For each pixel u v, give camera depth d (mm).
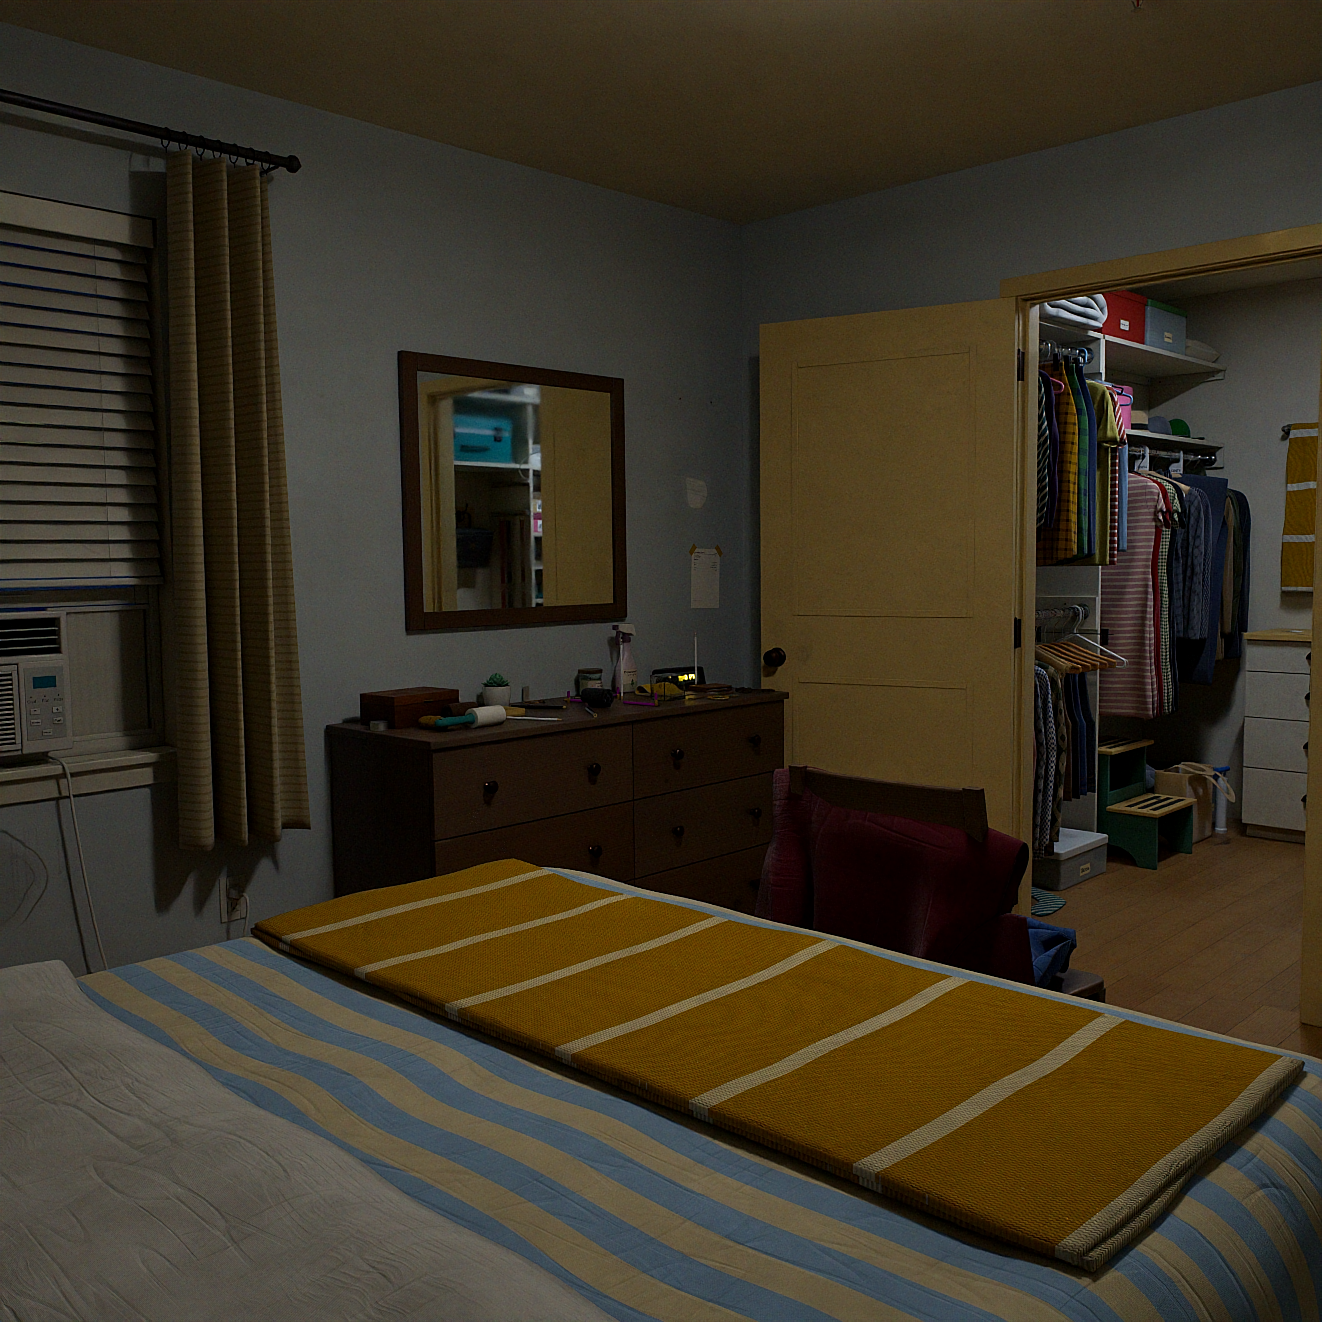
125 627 3097
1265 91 3252
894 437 3961
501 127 3456
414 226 3526
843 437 4042
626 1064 1514
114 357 3003
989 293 3855
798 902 2292
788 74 3098
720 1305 1067
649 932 2050
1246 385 5746
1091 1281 1079
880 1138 1315
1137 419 5399
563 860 3407
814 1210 1221
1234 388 5783
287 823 3238
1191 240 3426
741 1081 1462
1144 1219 1160
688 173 3893
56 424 2898
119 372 2994
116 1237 1122
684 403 4348
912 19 2787
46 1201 1186
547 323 3890
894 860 2139
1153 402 6047
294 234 3265
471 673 3748
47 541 2916
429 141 3547
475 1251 1094
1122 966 3831
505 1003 1725
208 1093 1433
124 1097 1395
